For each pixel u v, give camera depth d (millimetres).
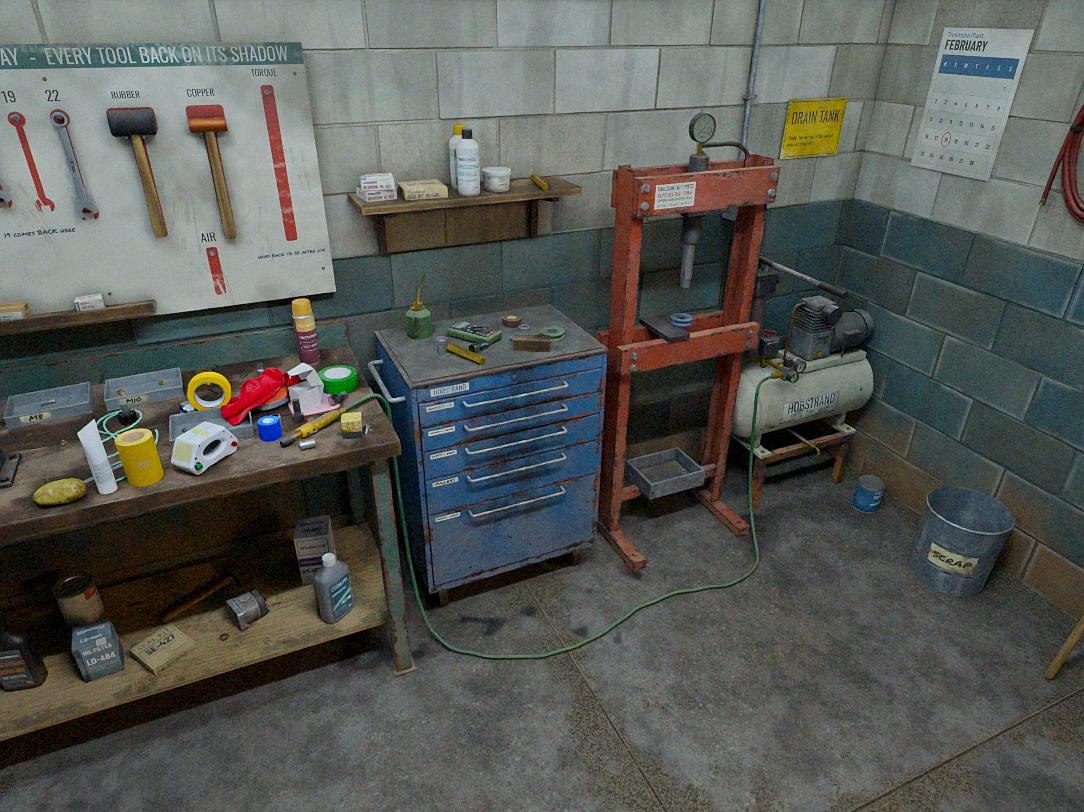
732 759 2089
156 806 1952
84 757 2078
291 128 2057
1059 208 2371
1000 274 2594
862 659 2417
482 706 2241
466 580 2535
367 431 1932
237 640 2207
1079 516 2509
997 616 2595
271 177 2093
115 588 2401
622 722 2195
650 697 2276
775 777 2041
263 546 2685
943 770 2064
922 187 2808
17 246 1912
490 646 2453
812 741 2143
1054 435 2532
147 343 2192
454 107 2253
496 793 1993
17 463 1780
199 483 1727
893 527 3040
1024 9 2349
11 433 1921
